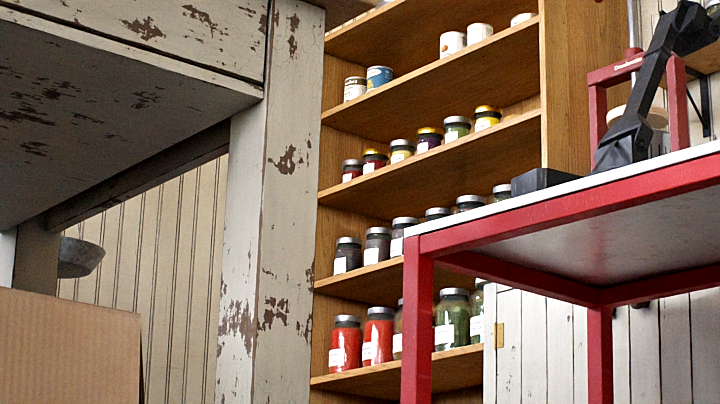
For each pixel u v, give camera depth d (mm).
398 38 3794
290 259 1317
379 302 3773
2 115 1407
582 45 3187
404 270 1978
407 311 1952
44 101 1366
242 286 1305
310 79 1387
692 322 2264
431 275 1973
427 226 1962
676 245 1996
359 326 3751
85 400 1217
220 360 1308
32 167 1571
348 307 3741
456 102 3641
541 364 2533
